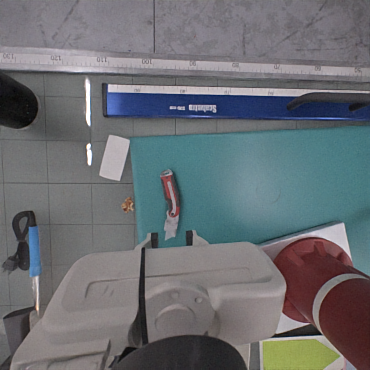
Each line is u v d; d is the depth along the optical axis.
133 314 0.104
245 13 1.207
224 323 0.111
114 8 1.164
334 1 1.233
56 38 1.157
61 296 0.116
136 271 0.139
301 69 0.355
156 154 0.351
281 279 0.123
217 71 0.347
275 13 1.217
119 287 0.126
